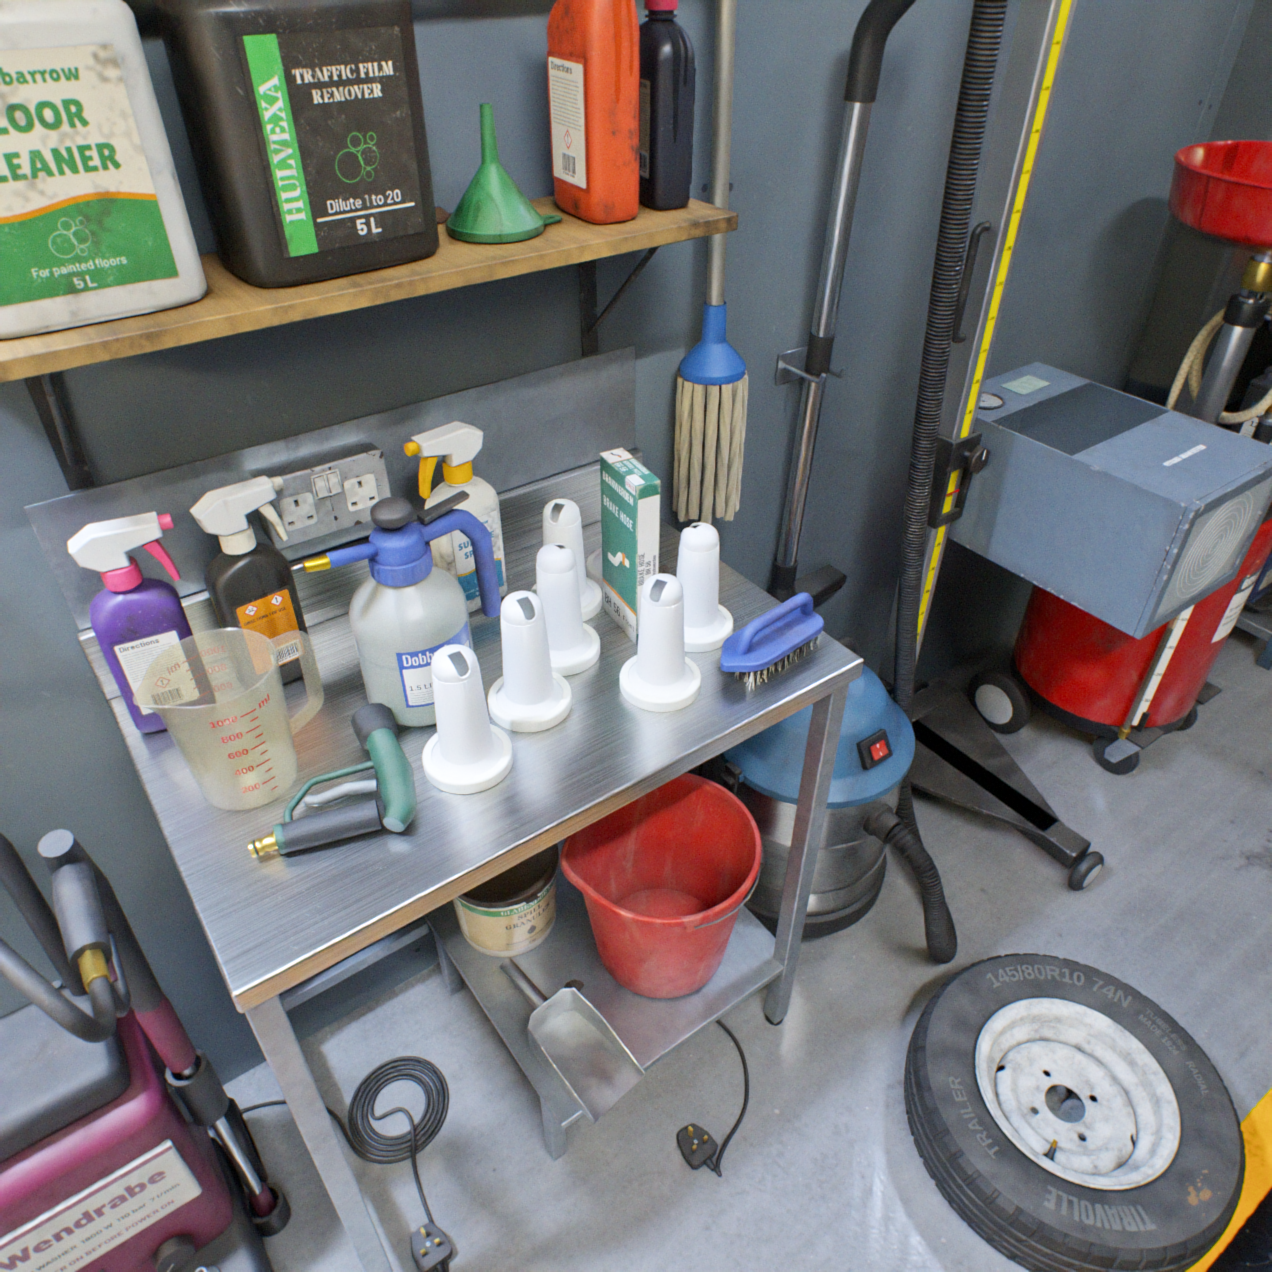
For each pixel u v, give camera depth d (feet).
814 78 4.057
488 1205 4.616
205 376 3.195
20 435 2.956
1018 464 4.924
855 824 5.072
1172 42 5.402
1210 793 6.769
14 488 3.022
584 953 5.049
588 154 3.126
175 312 2.558
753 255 4.353
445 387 3.756
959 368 4.770
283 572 3.347
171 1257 3.783
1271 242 4.788
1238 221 4.831
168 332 2.484
